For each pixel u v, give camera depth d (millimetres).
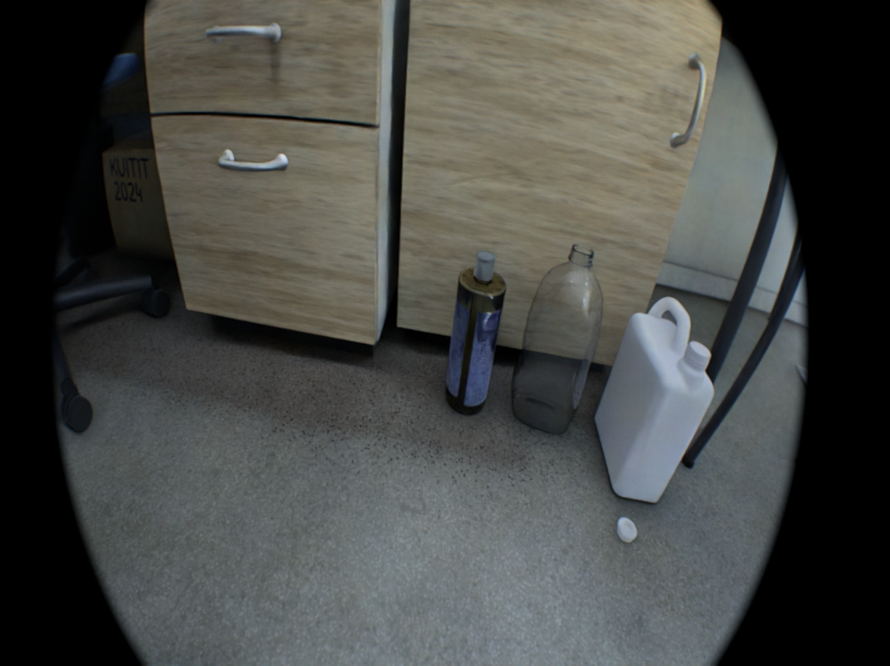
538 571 442
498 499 517
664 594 423
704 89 431
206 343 698
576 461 583
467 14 474
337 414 603
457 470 547
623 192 552
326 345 730
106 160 814
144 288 702
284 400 612
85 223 874
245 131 502
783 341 1019
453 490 520
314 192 533
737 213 1056
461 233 616
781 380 837
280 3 424
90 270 769
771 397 772
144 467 473
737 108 918
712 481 569
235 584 386
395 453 557
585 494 536
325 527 456
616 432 554
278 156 511
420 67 512
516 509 507
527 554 458
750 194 1020
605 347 679
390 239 682
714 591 421
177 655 317
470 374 590
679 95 477
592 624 396
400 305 692
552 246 607
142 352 652
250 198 548
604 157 534
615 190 553
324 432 572
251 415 578
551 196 571
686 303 1113
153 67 466
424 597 407
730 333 564
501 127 536
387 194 606
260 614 368
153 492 448
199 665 317
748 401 751
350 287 597
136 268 892
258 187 538
